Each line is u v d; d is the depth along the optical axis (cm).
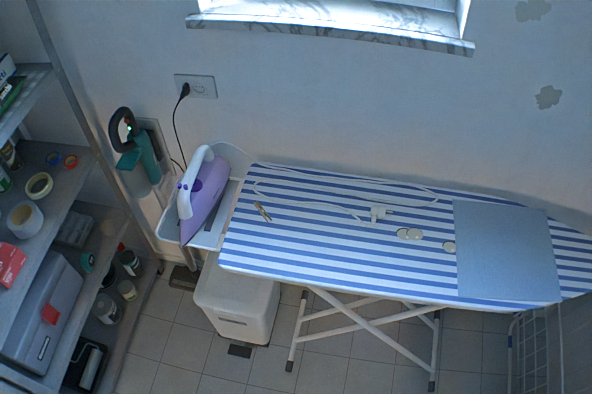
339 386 166.5
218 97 114.8
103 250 151.6
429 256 103.7
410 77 96.5
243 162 135.0
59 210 118.5
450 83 95.0
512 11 75.8
